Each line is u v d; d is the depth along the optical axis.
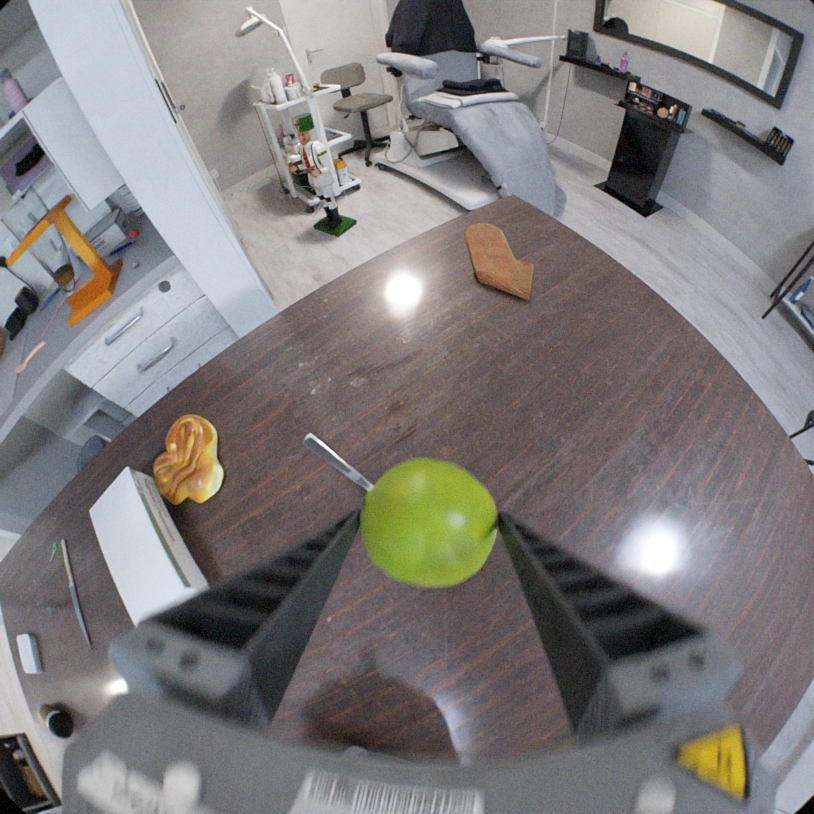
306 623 0.083
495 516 0.154
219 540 0.427
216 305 0.727
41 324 0.587
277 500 0.450
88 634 0.341
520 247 0.636
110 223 0.617
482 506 0.148
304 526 0.430
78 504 0.467
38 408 0.937
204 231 0.572
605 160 2.103
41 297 0.681
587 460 0.431
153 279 0.567
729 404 0.433
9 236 0.479
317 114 1.498
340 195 2.175
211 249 0.614
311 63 1.918
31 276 0.636
